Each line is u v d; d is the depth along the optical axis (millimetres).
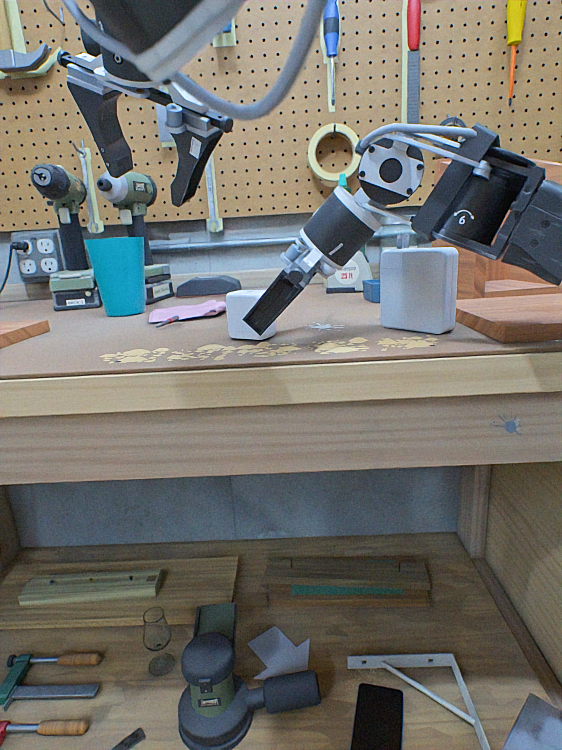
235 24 890
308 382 425
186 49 172
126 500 1219
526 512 915
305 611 991
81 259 886
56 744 756
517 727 517
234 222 1016
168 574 1099
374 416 470
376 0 875
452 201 386
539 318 455
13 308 924
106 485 1208
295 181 967
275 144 948
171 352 477
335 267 453
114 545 1248
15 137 955
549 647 853
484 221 380
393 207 1000
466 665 848
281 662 873
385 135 382
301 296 843
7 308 930
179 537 1248
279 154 953
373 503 1206
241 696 772
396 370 420
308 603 999
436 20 882
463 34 887
